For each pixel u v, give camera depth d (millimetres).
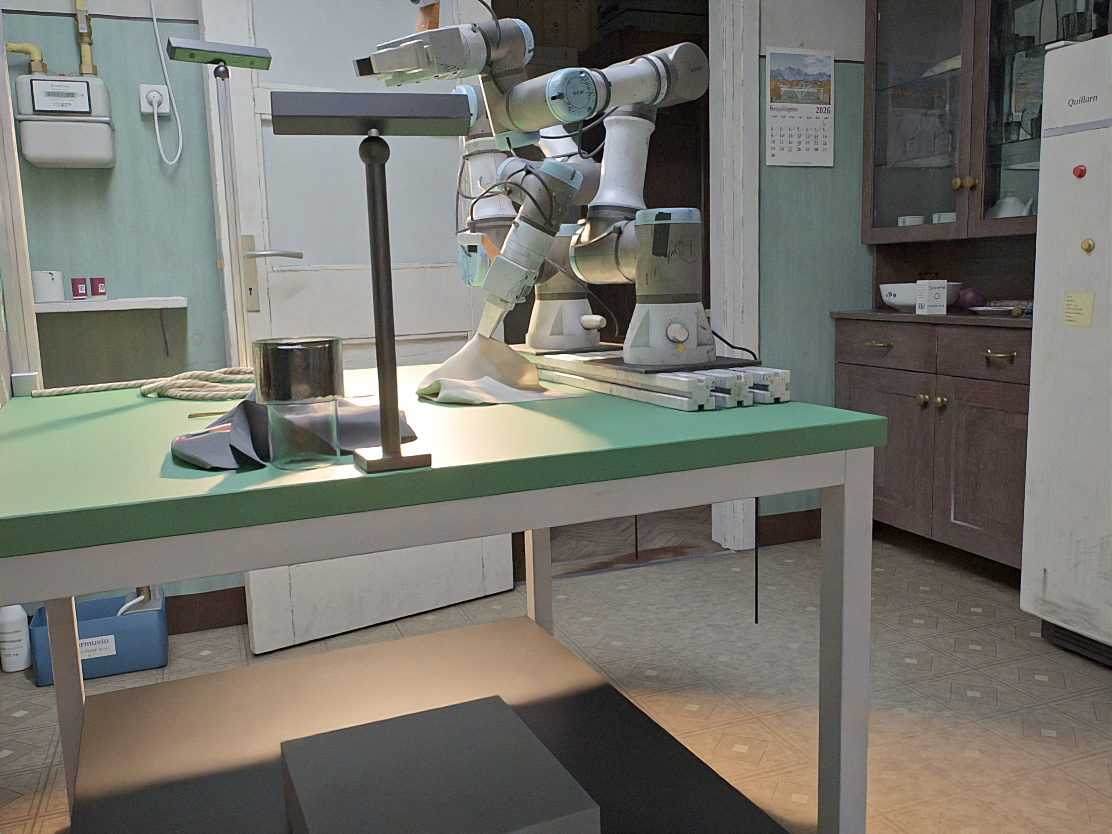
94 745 1509
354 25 2434
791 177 3126
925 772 1794
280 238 2379
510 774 1190
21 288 1548
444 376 1366
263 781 1384
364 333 2519
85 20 2282
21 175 2346
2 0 2285
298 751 1265
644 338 1284
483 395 1280
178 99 2449
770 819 1250
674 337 1226
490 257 1374
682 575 2996
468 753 1246
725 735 1960
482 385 1317
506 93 1243
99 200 2414
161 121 2441
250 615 2430
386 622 2663
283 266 2376
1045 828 1606
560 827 1093
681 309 1266
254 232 2322
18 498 783
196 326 2535
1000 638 2420
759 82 3039
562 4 4869
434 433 1047
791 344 3210
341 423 950
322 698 1654
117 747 1500
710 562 3119
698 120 4640
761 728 1985
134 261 2461
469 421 1126
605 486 941
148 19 2401
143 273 2473
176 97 2447
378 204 837
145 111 2387
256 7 2287
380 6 2469
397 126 832
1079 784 1736
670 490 972
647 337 1283
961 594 2748
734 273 3098
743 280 3099
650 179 4584
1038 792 1714
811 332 3233
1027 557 2297
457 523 882
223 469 880
